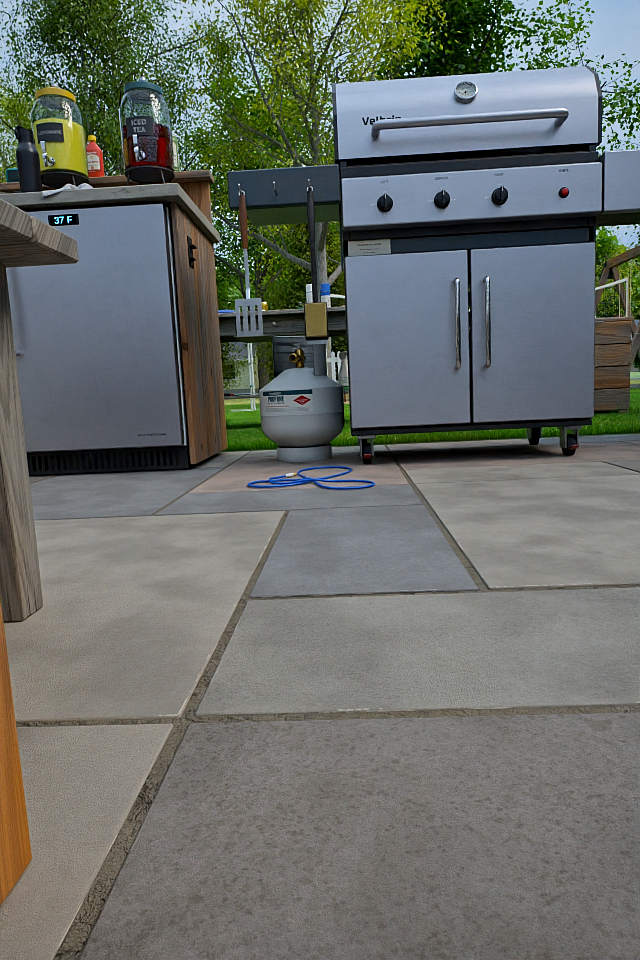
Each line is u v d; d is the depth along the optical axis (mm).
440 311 1981
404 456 2321
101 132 14063
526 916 304
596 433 2861
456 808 383
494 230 1953
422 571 873
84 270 2100
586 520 1134
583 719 476
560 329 1974
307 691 543
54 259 734
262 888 329
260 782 418
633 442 2419
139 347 2127
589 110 1892
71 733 493
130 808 401
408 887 325
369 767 429
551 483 1555
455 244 1975
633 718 474
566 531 1060
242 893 326
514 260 1951
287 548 1038
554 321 1971
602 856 339
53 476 2240
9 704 339
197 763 444
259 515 1334
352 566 914
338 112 1924
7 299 745
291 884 330
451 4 17066
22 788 348
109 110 14491
